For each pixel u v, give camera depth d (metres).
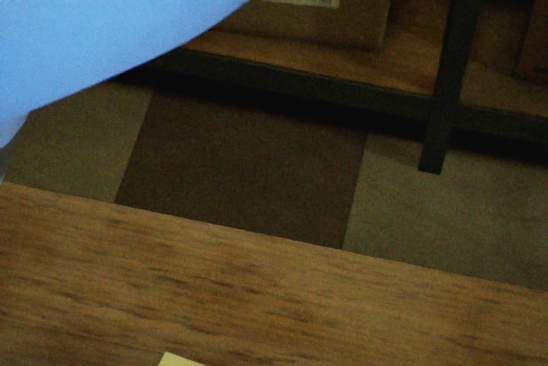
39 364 0.651
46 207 0.713
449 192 2.051
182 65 2.019
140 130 2.087
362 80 1.983
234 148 2.075
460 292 0.698
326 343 0.671
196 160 2.053
